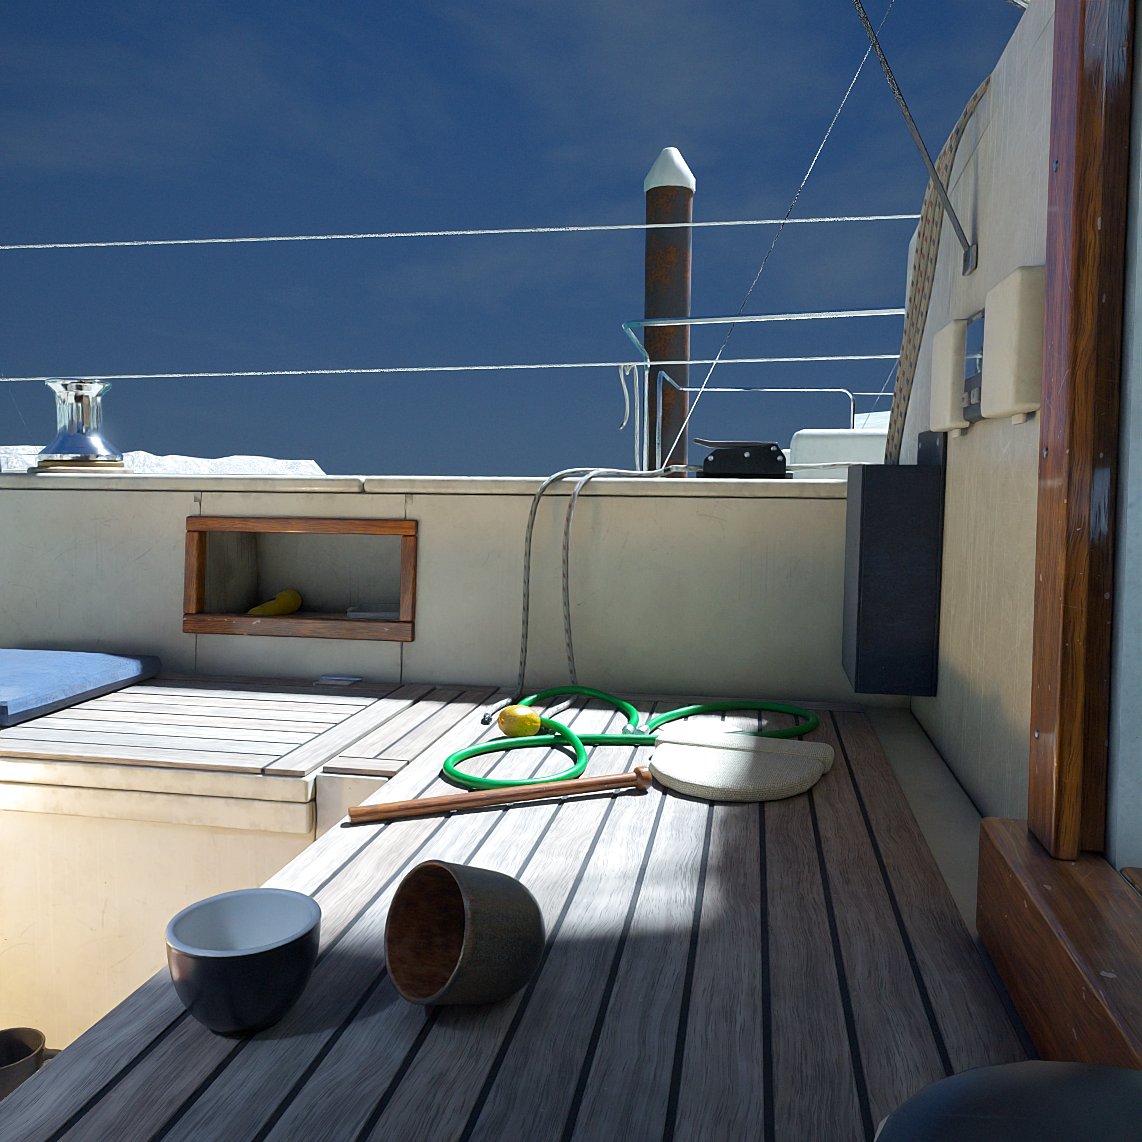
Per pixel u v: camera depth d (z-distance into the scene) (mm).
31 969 1239
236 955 570
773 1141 508
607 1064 570
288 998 596
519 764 1162
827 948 714
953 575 1204
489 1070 566
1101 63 645
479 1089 547
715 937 729
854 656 1319
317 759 1177
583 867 861
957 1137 105
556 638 1600
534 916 628
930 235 1280
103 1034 598
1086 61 647
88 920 1218
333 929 737
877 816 994
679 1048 590
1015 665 914
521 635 1574
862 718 1401
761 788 1028
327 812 1145
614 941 721
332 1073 560
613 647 1582
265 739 1265
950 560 1225
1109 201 663
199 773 1153
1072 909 587
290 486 1692
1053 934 565
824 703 1491
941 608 1275
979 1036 604
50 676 1441
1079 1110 110
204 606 1741
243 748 1223
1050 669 674
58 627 1770
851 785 1093
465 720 1369
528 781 1061
